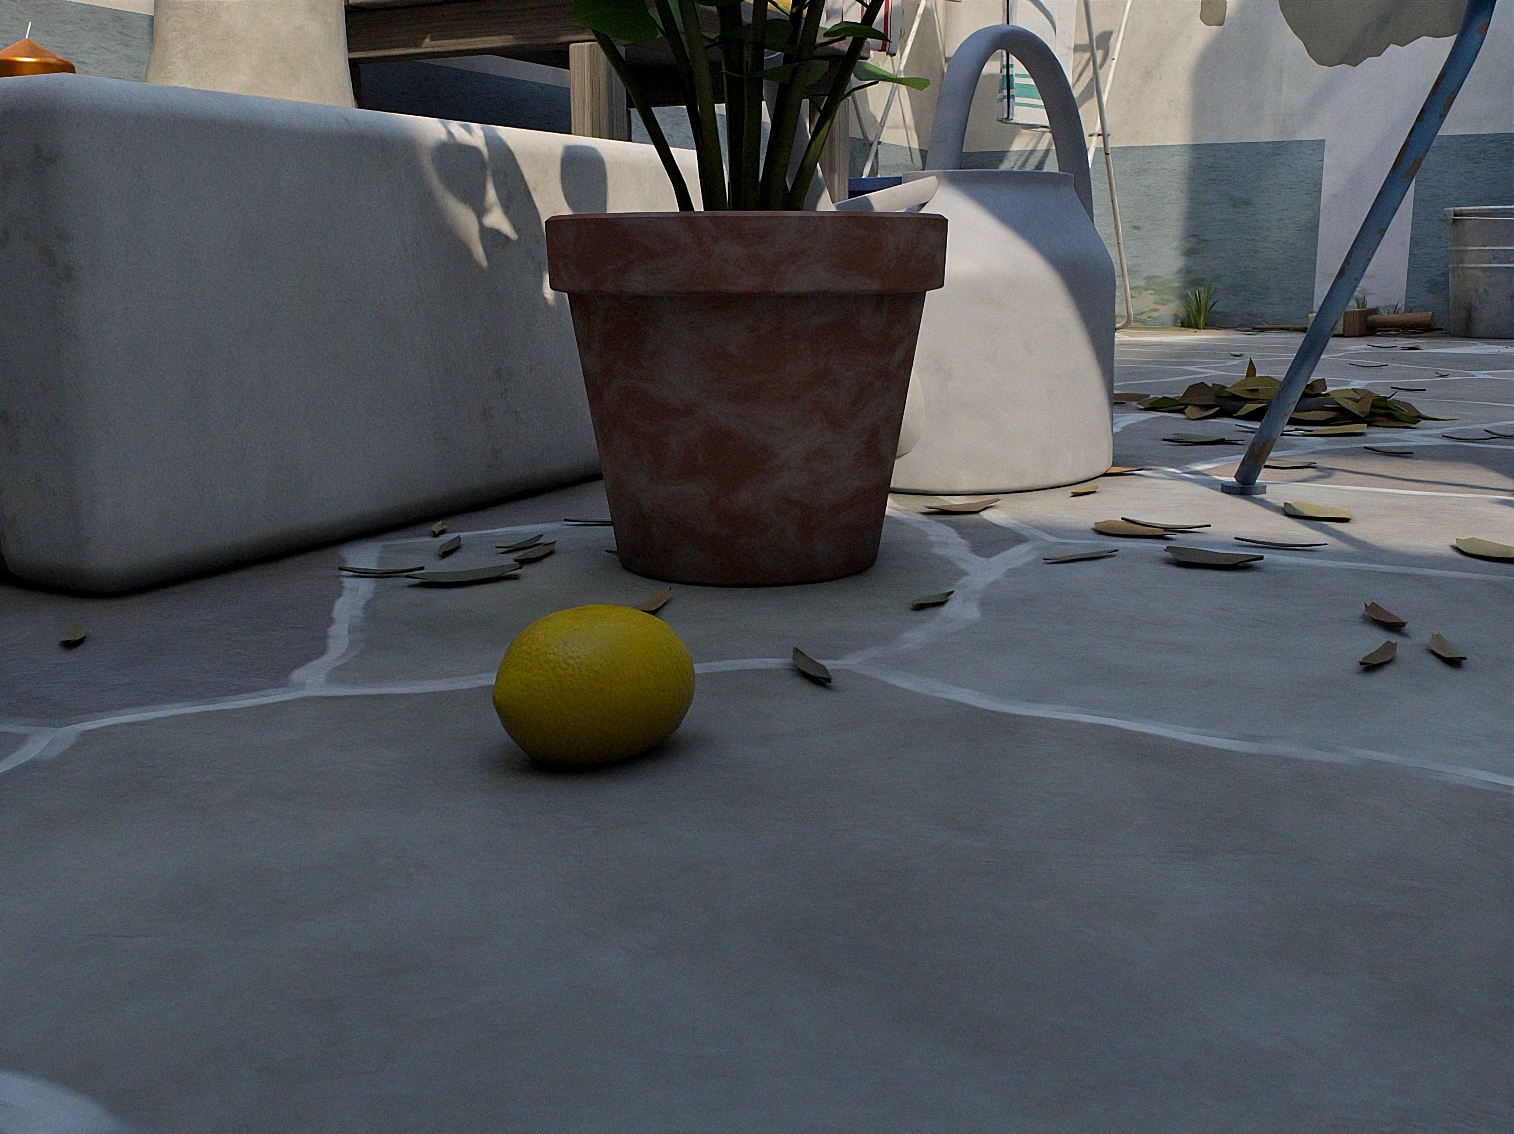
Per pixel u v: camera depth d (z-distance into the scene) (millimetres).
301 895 413
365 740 546
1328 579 807
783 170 798
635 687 502
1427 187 3298
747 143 798
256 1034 340
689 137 2611
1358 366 2311
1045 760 521
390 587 798
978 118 3707
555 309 1090
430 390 970
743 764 518
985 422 1080
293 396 861
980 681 617
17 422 763
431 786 498
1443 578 808
